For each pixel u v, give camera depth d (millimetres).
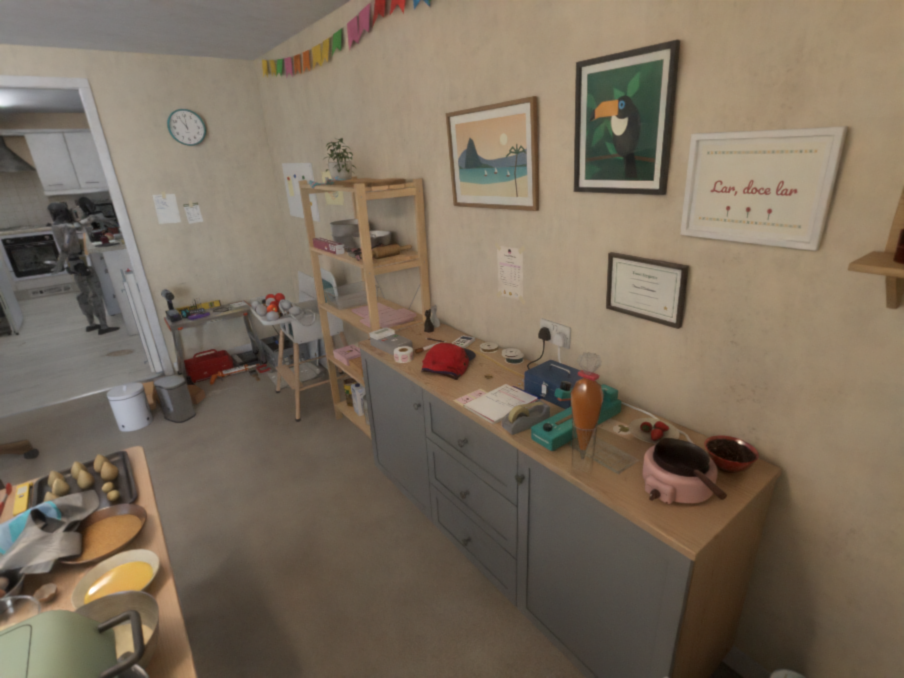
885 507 1084
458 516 1830
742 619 1458
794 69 1013
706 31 1127
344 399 3332
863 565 1151
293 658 1626
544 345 1820
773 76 1045
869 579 1149
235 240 3877
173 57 3310
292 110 3259
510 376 1794
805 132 999
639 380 1536
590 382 1151
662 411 1496
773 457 1257
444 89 1936
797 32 993
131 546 1146
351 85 2529
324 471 2582
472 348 2062
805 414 1168
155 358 3775
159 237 3551
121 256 4546
